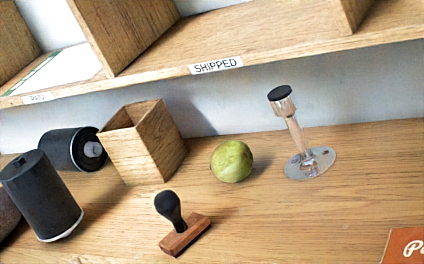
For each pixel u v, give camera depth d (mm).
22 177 857
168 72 739
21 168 872
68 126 1190
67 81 869
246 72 900
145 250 814
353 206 708
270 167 856
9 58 1042
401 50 757
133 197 949
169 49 794
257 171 862
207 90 958
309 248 680
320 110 875
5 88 1003
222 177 840
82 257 864
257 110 933
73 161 1045
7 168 897
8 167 898
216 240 767
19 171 866
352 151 803
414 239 599
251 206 797
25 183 861
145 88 1022
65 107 1159
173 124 972
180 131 1043
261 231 743
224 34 752
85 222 947
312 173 795
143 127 915
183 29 842
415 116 803
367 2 622
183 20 880
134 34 822
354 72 811
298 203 759
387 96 807
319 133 876
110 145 946
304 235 703
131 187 980
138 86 1028
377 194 707
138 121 1004
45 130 1237
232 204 819
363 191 723
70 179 1104
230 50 696
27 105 1217
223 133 996
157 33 856
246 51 673
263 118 936
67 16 1012
